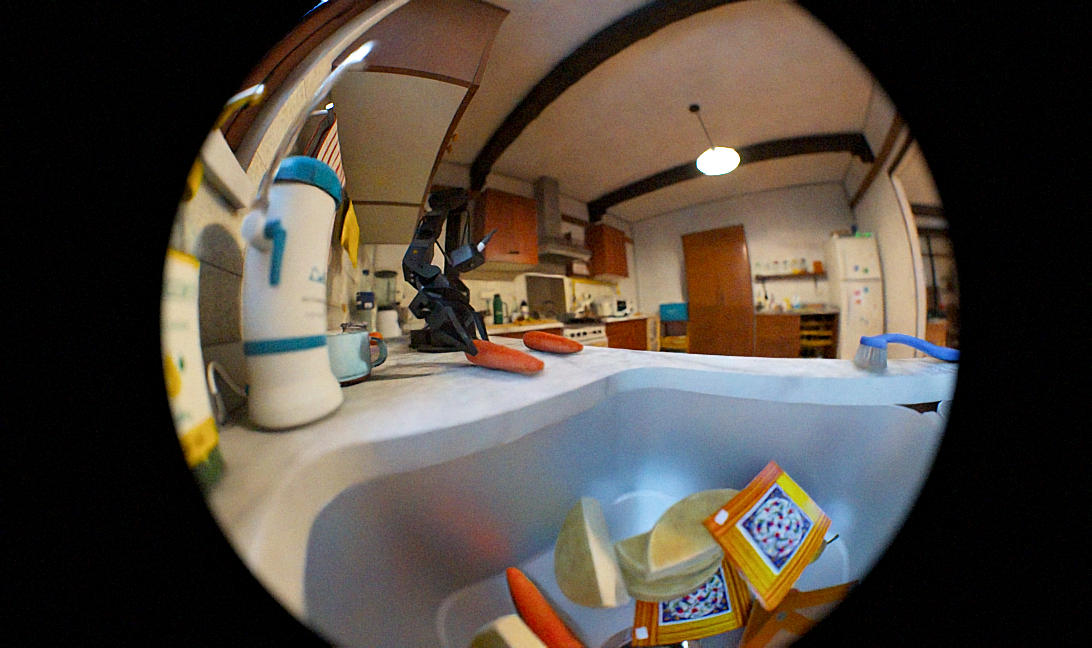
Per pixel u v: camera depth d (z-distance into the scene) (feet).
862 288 2.611
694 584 0.252
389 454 0.346
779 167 4.385
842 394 0.303
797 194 5.008
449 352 1.587
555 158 6.279
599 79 2.985
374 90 0.542
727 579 0.239
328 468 0.217
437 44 0.541
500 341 2.237
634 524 0.672
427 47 0.509
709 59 1.666
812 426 0.383
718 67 1.782
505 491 0.529
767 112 2.386
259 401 0.171
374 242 3.009
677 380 0.833
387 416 0.449
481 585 0.368
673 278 10.729
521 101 3.607
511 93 3.332
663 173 6.744
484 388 0.735
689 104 3.271
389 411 0.481
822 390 0.372
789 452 0.432
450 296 1.136
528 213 6.485
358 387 0.641
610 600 0.248
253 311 0.182
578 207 9.482
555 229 7.692
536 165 6.620
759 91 1.872
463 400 0.615
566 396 0.691
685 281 10.227
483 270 6.633
